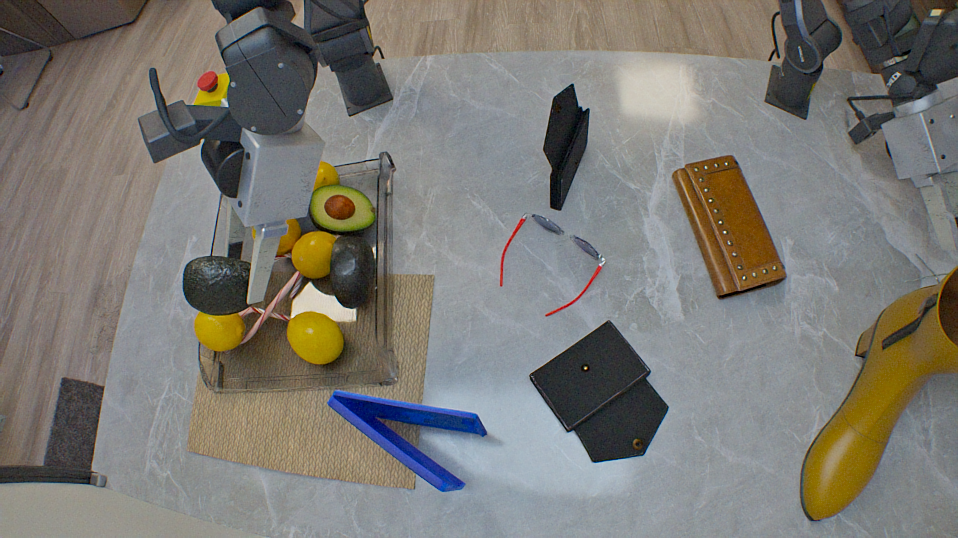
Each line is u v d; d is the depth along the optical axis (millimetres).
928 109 493
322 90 860
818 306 600
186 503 608
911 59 485
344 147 800
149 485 623
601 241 680
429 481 427
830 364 568
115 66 2305
